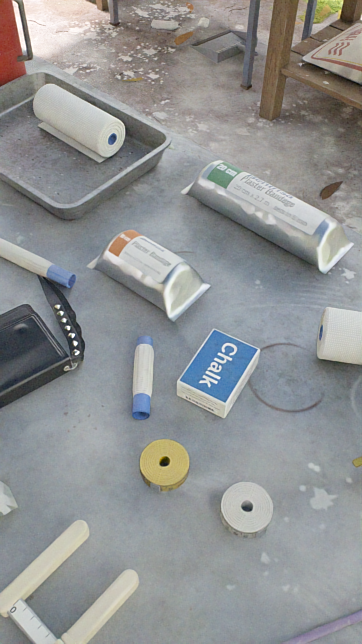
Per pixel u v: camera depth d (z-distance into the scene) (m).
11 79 1.026
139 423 0.644
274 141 2.290
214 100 2.460
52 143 0.951
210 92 2.497
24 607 0.513
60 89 0.939
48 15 2.900
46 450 0.623
